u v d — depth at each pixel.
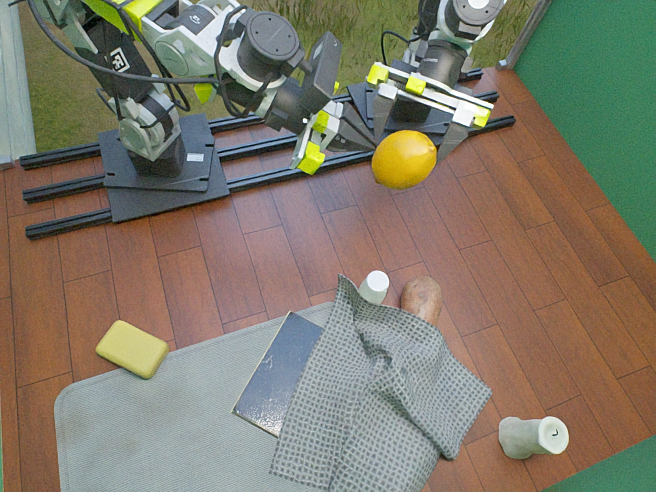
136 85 0.643
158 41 0.477
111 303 0.717
